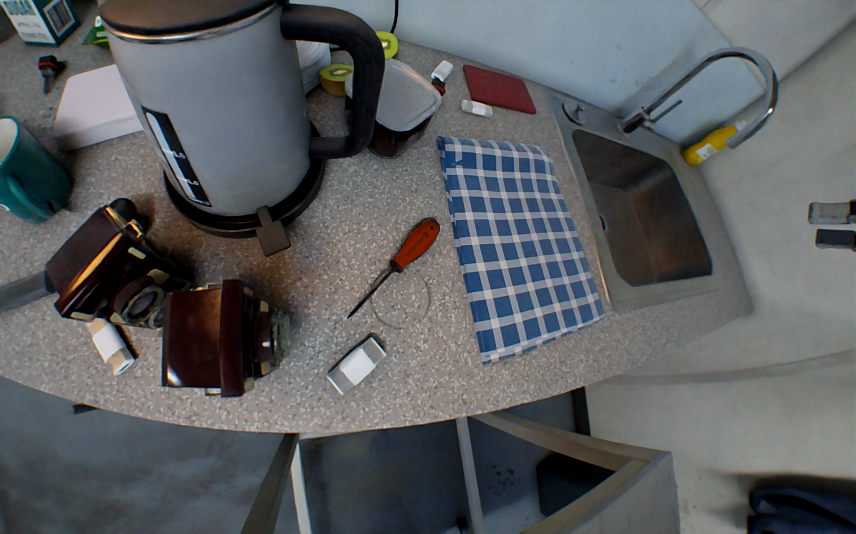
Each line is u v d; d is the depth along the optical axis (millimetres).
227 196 212
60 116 195
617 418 947
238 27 123
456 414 256
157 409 163
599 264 422
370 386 243
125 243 126
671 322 429
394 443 889
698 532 472
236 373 123
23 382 106
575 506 238
